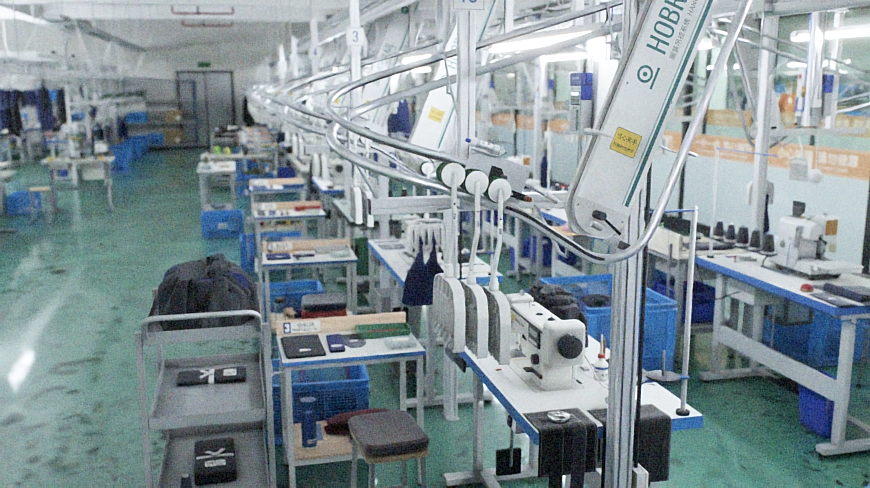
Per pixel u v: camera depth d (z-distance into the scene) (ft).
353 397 13.787
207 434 13.073
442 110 13.051
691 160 32.364
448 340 6.425
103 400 15.711
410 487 12.248
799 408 15.116
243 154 40.157
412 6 17.774
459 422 14.587
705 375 16.382
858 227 23.827
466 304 6.661
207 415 10.625
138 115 77.217
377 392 16.031
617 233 6.782
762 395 15.754
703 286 18.516
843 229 24.422
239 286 11.152
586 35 7.869
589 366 10.001
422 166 12.929
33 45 75.575
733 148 29.598
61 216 37.928
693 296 17.610
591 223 6.708
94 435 14.140
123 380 16.771
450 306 6.393
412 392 16.019
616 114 6.709
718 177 30.612
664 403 8.834
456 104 7.447
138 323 20.784
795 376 14.069
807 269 14.283
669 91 6.776
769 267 15.270
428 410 15.132
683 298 17.564
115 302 22.813
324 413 13.752
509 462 9.778
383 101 7.526
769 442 13.699
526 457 13.206
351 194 13.059
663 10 6.631
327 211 28.597
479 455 12.178
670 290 17.973
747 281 14.687
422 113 12.988
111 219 36.988
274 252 18.854
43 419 14.833
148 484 10.621
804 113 14.619
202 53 79.002
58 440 13.950
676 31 6.690
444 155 6.301
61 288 24.430
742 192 29.207
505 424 14.489
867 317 12.753
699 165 31.824
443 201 7.181
